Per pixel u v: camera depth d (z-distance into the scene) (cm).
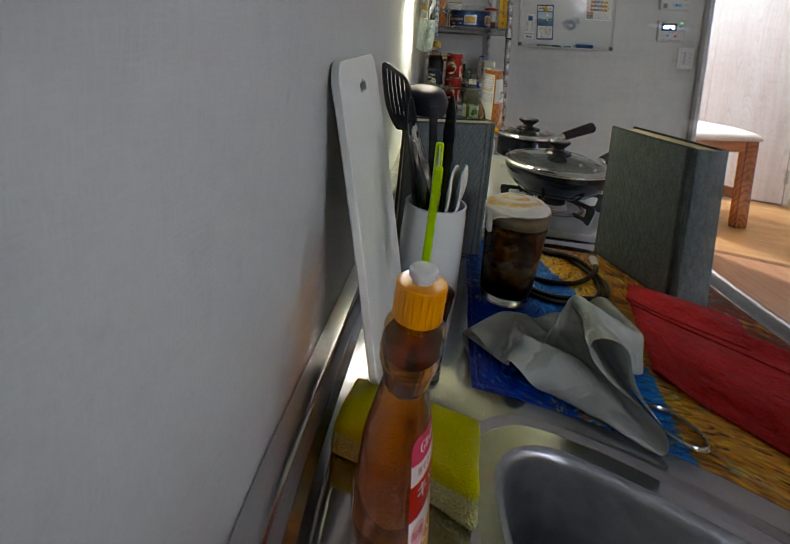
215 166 18.9
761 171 293.6
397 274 50.5
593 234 72.7
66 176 11.1
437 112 61.8
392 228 50.3
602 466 33.0
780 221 264.9
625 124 233.0
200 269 18.2
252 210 23.1
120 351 13.3
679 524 30.9
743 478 33.5
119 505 13.5
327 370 37.9
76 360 11.5
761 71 289.5
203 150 17.8
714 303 53.9
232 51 19.6
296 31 27.7
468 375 41.7
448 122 58.0
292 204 29.6
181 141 16.2
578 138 244.3
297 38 28.0
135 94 13.6
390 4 74.4
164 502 16.3
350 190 35.3
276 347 29.3
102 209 12.4
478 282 59.5
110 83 12.5
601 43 234.9
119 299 13.2
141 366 14.4
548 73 249.5
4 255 9.3
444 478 28.4
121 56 12.9
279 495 26.1
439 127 67.0
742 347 45.7
